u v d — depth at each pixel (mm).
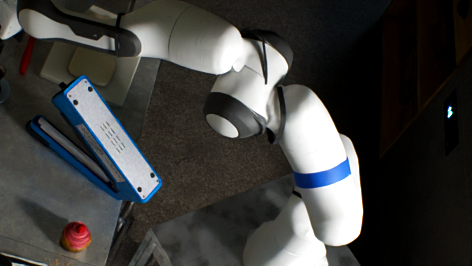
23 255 1822
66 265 1844
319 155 1601
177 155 3309
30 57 2125
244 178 3362
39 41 2186
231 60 1511
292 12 4064
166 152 3298
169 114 3416
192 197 3217
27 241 1844
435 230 2828
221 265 1964
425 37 3641
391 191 3289
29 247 1838
